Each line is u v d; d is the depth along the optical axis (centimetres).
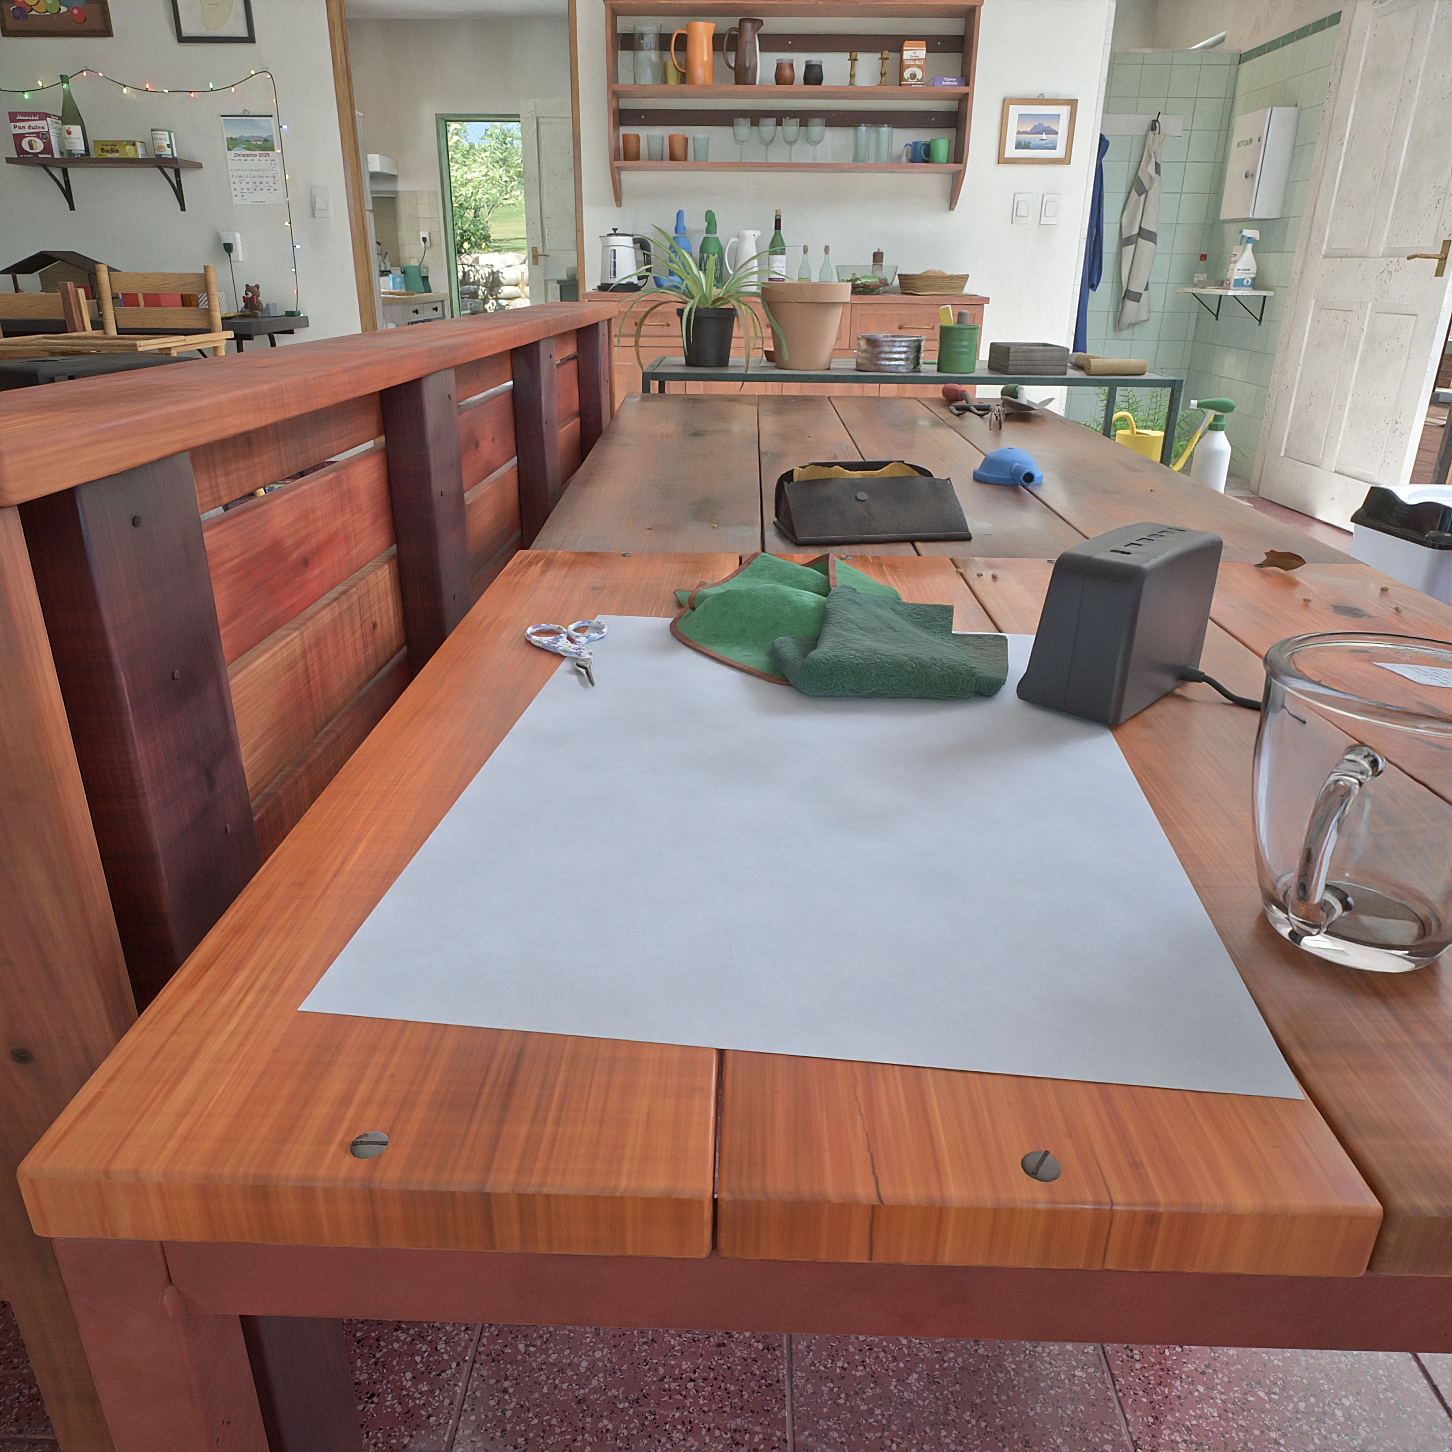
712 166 440.3
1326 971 36.3
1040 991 35.1
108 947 50.2
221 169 467.3
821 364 210.2
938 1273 28.6
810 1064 31.8
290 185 469.0
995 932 38.2
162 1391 31.2
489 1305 29.6
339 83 453.5
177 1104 30.0
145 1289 29.6
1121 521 102.3
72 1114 29.6
